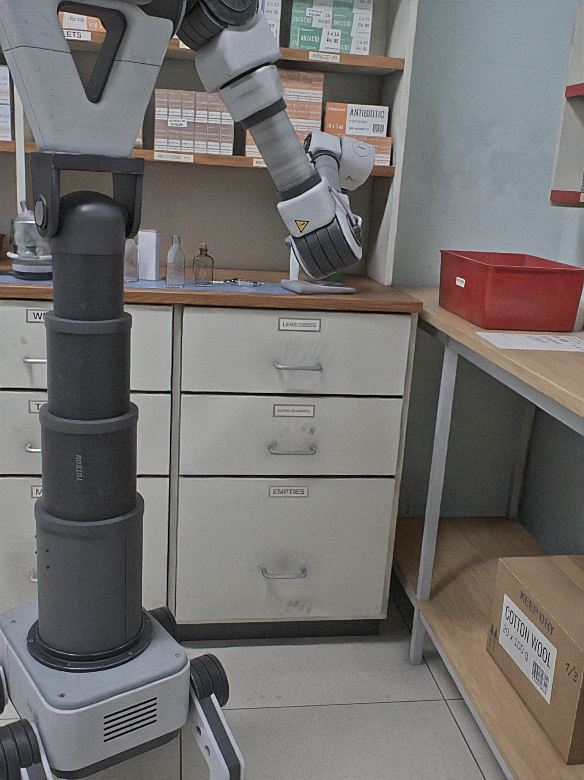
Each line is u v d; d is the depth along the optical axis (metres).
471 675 1.584
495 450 2.360
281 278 1.943
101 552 1.139
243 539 1.812
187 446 1.731
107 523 1.131
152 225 2.006
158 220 2.005
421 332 2.224
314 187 1.196
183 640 1.939
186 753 1.570
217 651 1.908
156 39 1.045
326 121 1.865
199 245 2.037
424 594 1.853
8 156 1.912
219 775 1.206
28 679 1.162
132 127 1.055
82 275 1.057
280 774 1.530
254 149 1.832
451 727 1.694
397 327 1.728
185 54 1.825
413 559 2.055
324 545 1.847
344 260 1.234
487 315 1.555
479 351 1.447
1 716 1.640
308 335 1.703
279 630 1.971
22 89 1.013
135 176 1.070
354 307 1.690
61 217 1.040
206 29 1.107
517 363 1.289
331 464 1.794
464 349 1.602
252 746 1.600
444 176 2.114
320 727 1.668
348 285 1.895
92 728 1.120
